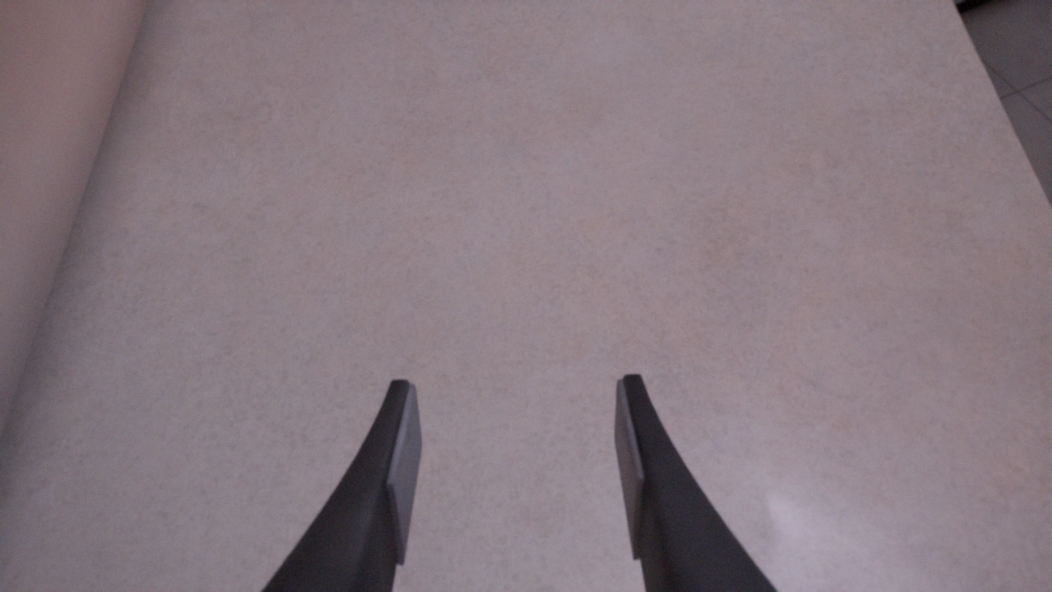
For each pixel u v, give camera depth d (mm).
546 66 579
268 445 444
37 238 510
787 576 379
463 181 530
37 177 515
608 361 449
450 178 533
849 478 400
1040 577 368
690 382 437
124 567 417
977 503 388
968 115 513
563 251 492
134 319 499
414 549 405
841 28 567
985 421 408
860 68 545
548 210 510
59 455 455
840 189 494
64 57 553
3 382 471
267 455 441
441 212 518
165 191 554
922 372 426
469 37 604
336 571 101
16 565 424
